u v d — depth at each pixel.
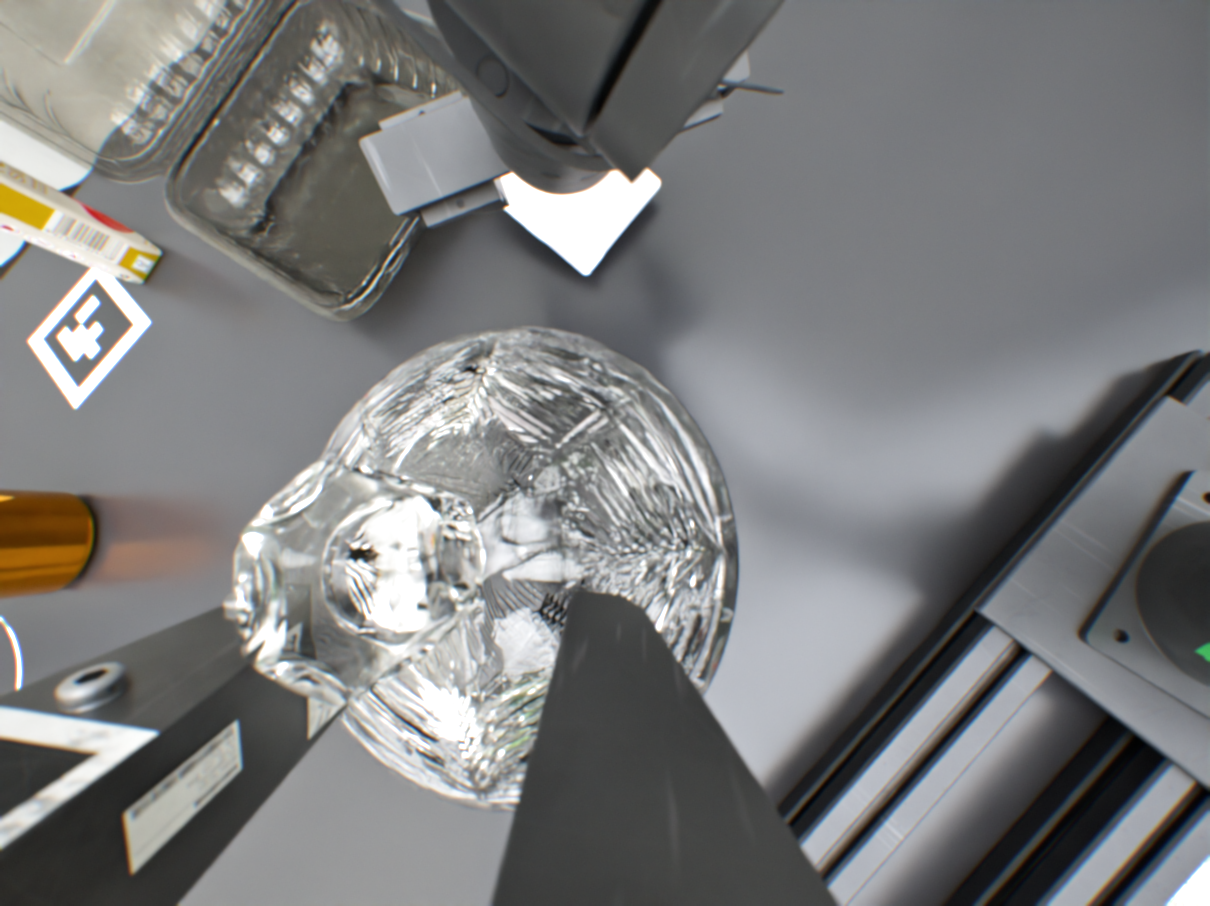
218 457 0.322
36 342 0.376
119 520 0.330
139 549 0.322
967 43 0.265
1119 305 0.229
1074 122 0.247
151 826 0.051
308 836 0.266
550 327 0.288
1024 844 0.195
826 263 0.261
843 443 0.244
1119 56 0.248
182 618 0.306
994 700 0.188
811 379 0.252
